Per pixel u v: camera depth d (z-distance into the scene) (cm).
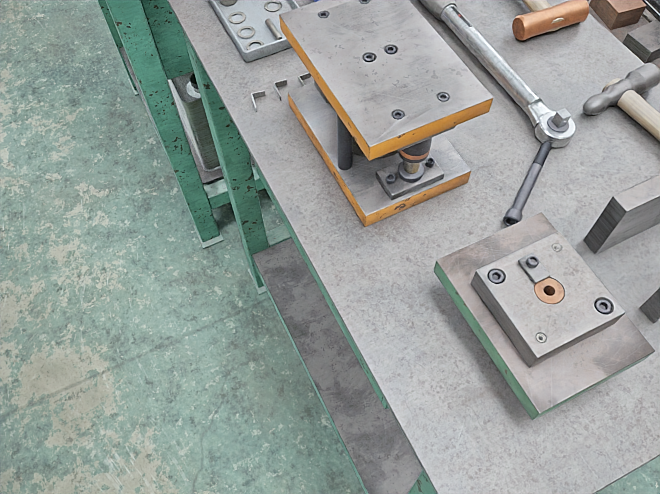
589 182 65.7
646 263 60.4
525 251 52.6
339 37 59.4
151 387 137.2
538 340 48.4
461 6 81.3
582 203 64.3
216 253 155.1
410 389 54.4
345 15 61.1
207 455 129.2
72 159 172.4
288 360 139.7
